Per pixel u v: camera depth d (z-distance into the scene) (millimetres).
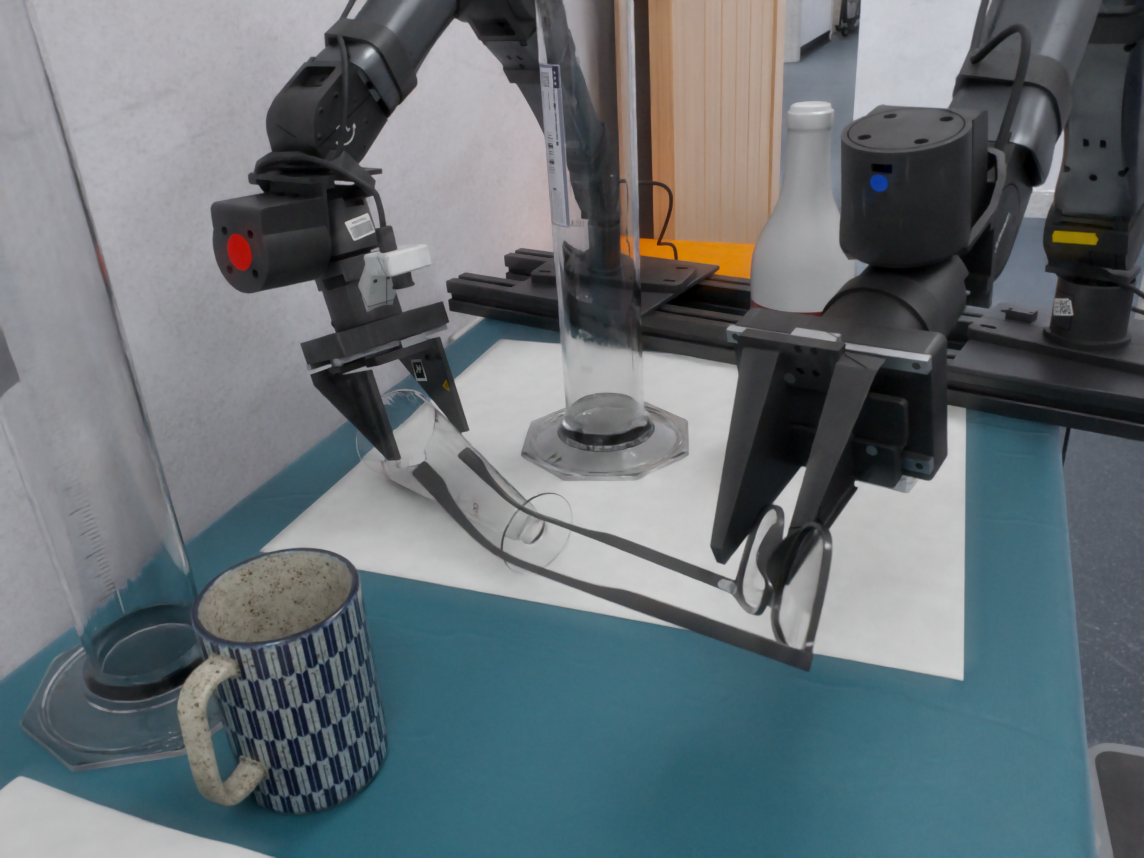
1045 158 540
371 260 694
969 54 550
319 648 456
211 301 873
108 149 752
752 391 446
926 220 456
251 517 774
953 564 656
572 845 470
